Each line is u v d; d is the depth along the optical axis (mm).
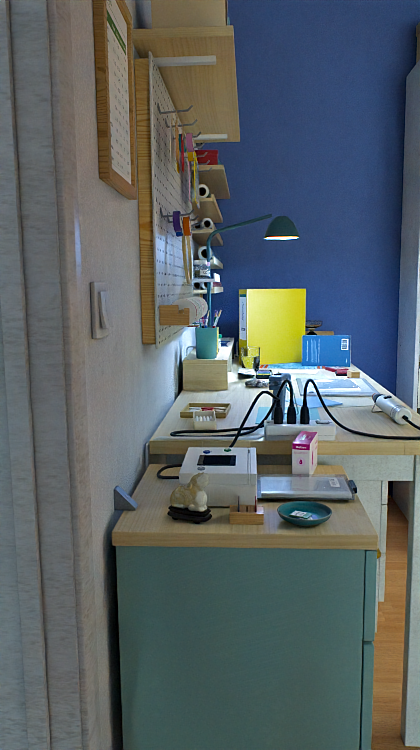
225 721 1040
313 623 1004
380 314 3092
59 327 789
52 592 845
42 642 847
